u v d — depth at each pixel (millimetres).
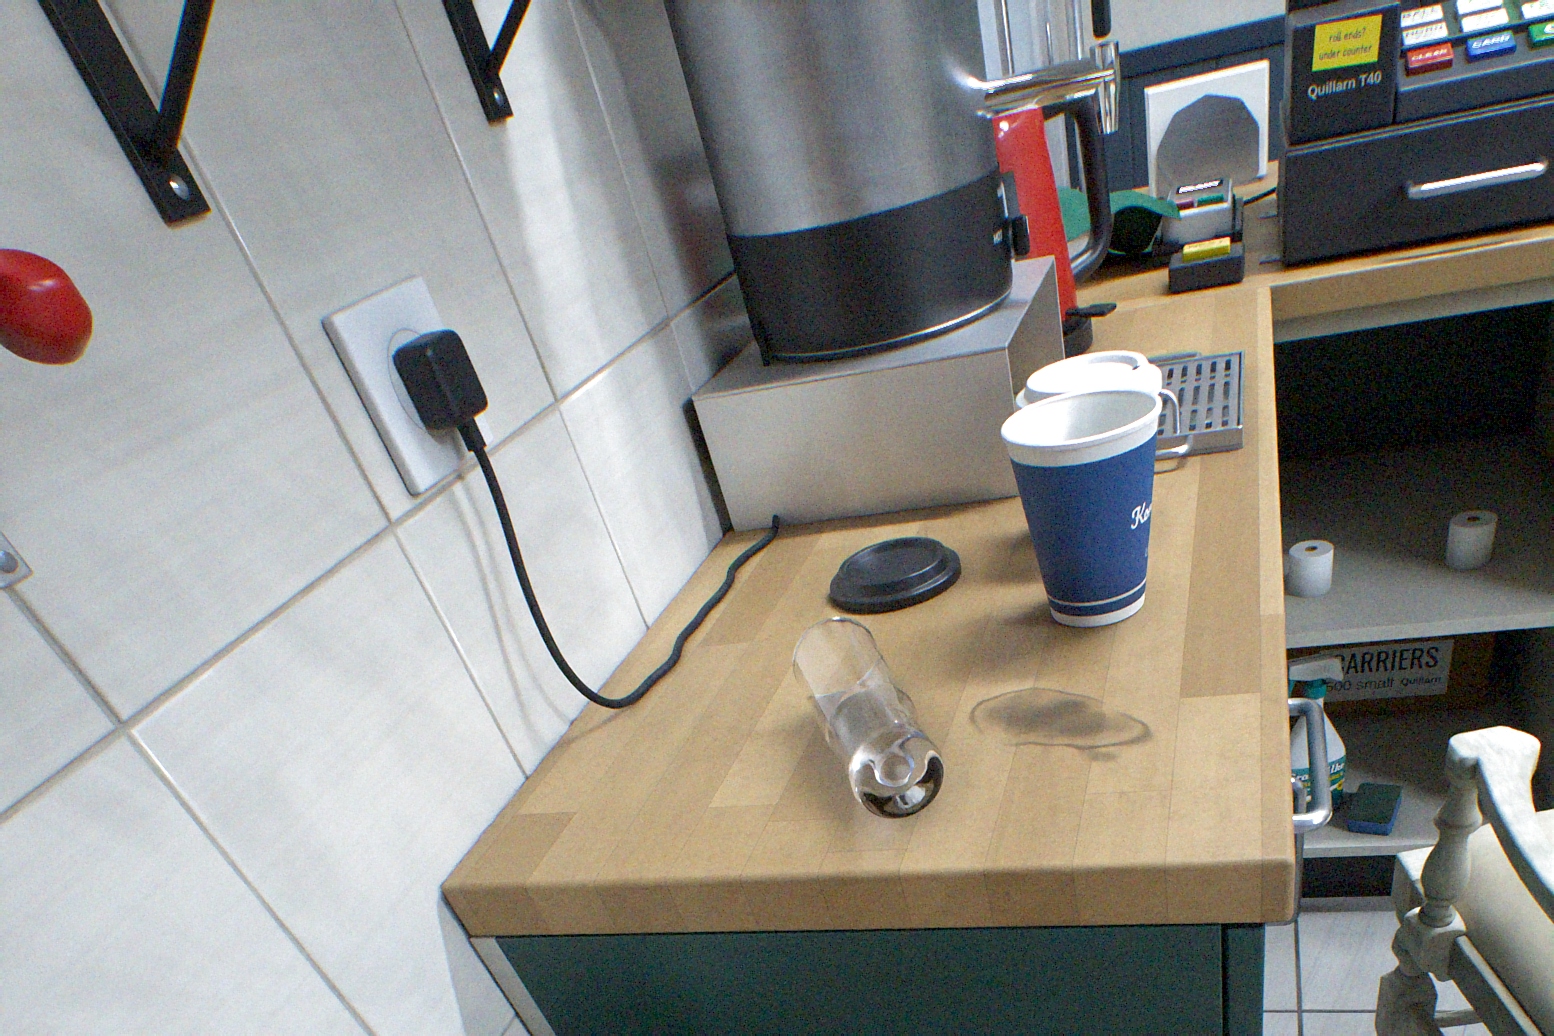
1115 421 635
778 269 800
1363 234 1133
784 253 789
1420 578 1494
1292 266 1181
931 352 796
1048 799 540
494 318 641
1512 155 1067
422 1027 588
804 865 539
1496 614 1388
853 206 758
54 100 405
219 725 471
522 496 667
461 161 615
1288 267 1182
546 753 691
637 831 594
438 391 557
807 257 784
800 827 565
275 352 497
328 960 528
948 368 789
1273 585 657
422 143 585
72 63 411
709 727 666
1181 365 960
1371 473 1779
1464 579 1469
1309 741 719
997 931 534
